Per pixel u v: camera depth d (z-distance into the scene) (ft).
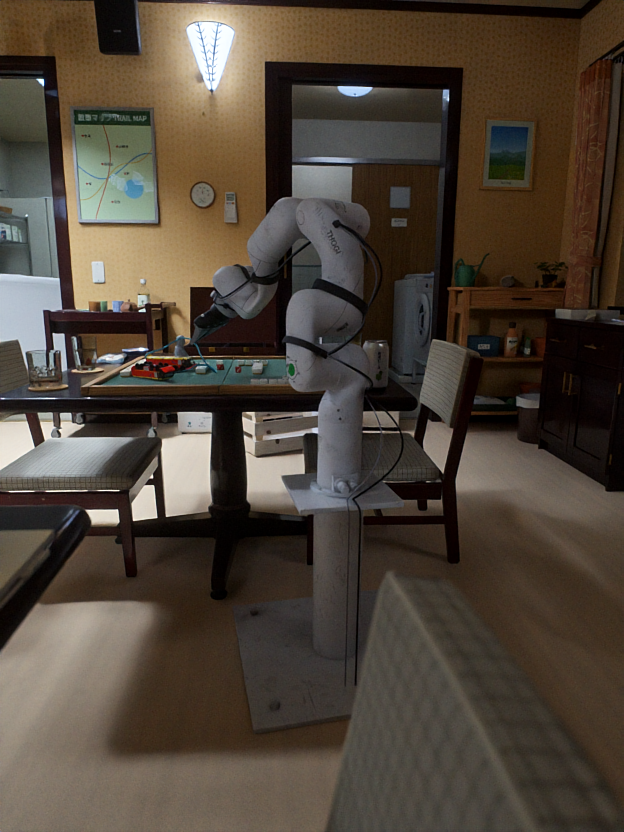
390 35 10.331
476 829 0.668
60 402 4.189
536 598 5.100
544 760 0.679
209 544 6.137
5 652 4.269
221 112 10.463
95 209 10.668
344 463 3.862
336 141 17.578
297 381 3.642
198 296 7.198
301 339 3.536
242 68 10.318
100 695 3.830
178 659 4.218
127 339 11.286
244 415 10.178
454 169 10.878
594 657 4.271
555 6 10.277
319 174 20.988
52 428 11.150
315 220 3.551
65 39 10.049
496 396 11.787
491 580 5.416
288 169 10.884
